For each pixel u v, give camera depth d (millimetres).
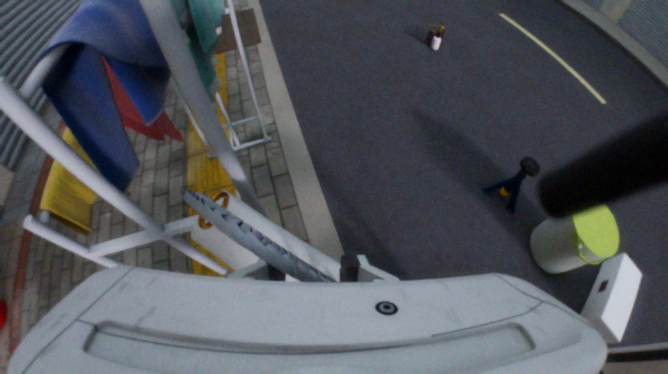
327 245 1203
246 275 116
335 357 66
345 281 140
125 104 533
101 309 61
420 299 93
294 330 72
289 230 1234
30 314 821
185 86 190
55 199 274
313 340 69
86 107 241
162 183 1337
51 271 981
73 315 53
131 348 53
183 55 169
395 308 87
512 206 1312
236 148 1459
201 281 91
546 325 69
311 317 80
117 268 86
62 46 177
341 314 82
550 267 1096
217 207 126
